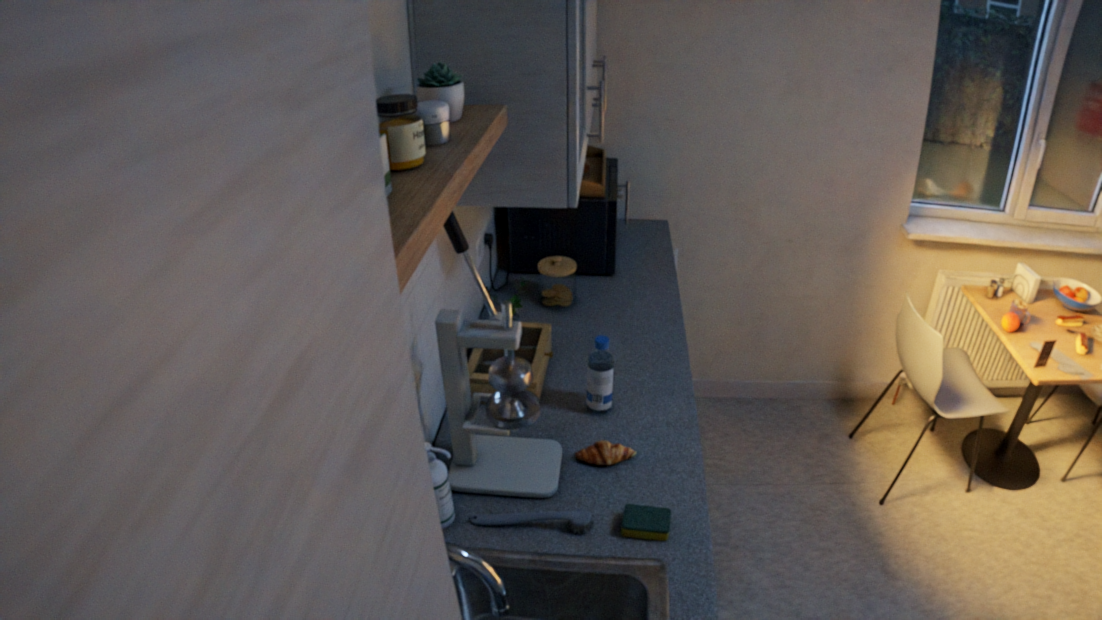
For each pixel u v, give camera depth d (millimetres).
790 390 2955
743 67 2257
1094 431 2159
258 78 124
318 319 163
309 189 154
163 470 96
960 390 2253
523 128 1249
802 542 2206
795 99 2293
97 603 75
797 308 2744
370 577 199
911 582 1965
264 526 132
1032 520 2116
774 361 2894
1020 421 2314
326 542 166
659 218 2602
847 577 2034
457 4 1134
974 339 2615
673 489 1318
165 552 94
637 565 1142
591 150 2386
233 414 121
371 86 190
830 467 2548
